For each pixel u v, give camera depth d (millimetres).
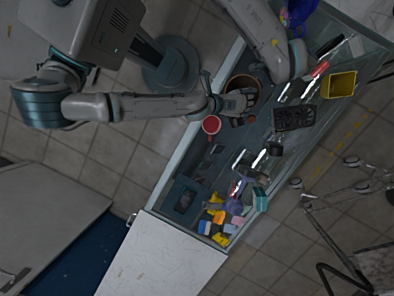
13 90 326
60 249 1442
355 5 676
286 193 1911
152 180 2023
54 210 1693
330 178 1820
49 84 348
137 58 1168
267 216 2008
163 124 1834
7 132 2032
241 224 973
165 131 1852
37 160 2097
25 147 2064
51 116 355
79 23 477
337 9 685
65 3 463
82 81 589
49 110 349
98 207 1960
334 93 748
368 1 671
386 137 1666
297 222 1993
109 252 1783
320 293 2227
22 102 333
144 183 2044
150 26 1600
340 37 634
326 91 692
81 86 595
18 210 1550
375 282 1044
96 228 1930
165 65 1531
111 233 1968
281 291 2281
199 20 1551
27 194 1707
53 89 344
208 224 993
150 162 1965
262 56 391
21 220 1494
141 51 1159
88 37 507
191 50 1578
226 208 880
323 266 987
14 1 927
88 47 527
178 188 952
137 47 1093
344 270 2102
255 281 2279
